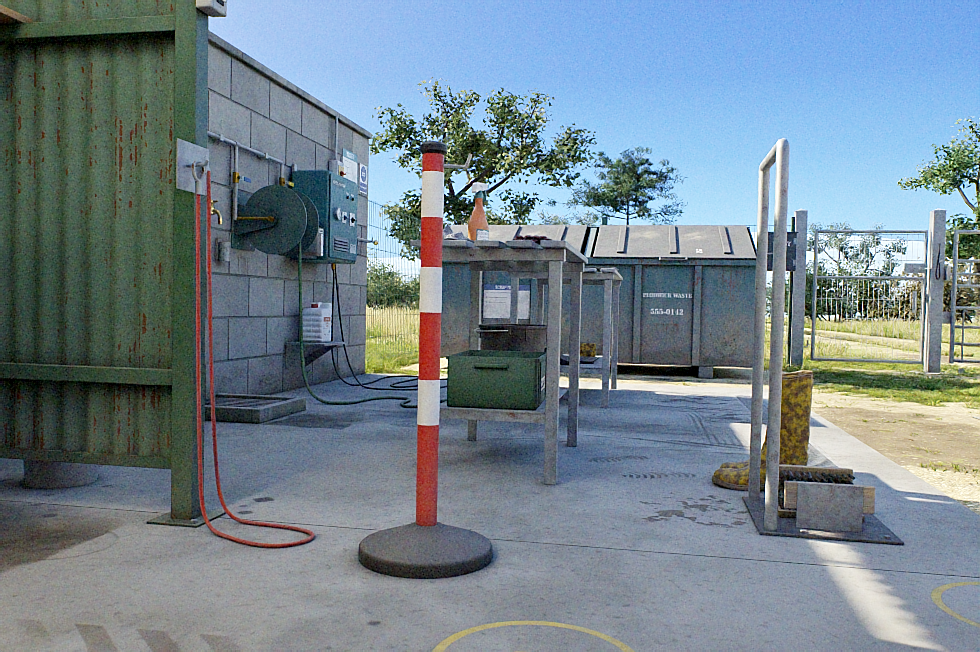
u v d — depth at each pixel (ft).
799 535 6.636
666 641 4.502
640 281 22.632
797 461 8.204
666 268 22.594
